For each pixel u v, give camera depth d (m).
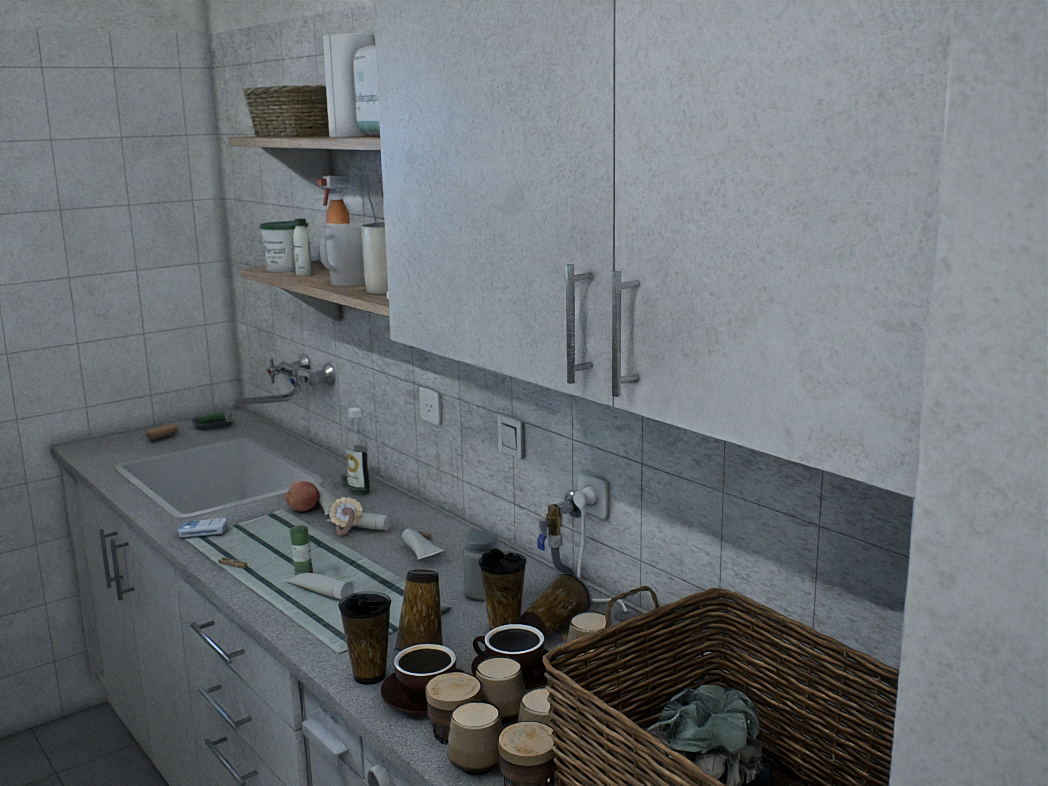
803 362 1.174
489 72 1.534
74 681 3.285
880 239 1.069
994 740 0.787
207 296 3.317
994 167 0.709
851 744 1.395
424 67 1.665
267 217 3.049
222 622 2.178
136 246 3.146
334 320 2.778
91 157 3.015
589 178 1.403
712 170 1.230
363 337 2.712
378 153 2.491
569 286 1.410
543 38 1.426
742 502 1.757
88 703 3.328
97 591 3.029
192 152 3.197
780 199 1.160
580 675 1.431
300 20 2.682
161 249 3.195
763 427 1.238
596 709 1.286
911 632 0.829
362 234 2.275
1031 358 0.712
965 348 0.750
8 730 3.183
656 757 1.206
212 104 3.207
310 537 2.373
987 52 0.699
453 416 2.432
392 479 2.724
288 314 3.052
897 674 1.325
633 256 1.362
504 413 2.266
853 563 1.596
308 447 3.037
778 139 1.147
